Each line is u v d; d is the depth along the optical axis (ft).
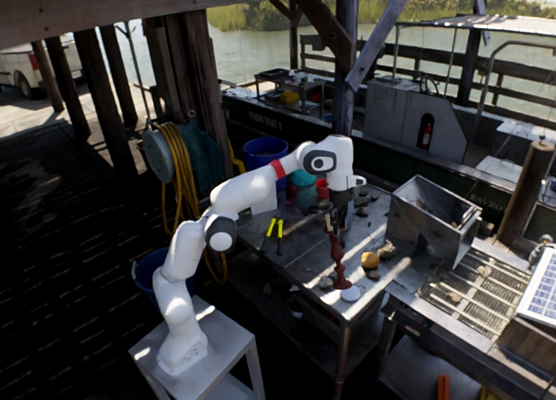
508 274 4.757
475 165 13.460
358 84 10.448
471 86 18.710
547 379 3.304
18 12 3.627
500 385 3.782
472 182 10.170
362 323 6.123
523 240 9.082
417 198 5.318
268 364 6.819
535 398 3.563
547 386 3.143
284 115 15.467
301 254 5.331
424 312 4.281
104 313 8.047
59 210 12.094
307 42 26.850
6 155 17.012
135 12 4.620
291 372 6.647
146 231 10.804
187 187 6.361
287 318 6.508
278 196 6.796
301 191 6.915
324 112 19.576
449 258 4.781
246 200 3.402
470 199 10.553
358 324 5.920
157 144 5.841
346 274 4.927
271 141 7.074
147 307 8.191
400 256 5.183
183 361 4.173
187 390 3.928
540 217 8.981
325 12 9.831
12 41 3.717
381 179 12.297
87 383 6.475
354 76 10.148
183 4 5.050
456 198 5.143
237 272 7.613
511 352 3.642
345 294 4.531
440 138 11.126
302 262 5.179
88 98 25.490
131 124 19.572
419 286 4.666
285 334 6.228
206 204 6.675
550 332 3.257
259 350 7.103
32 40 3.875
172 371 4.121
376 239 5.548
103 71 11.186
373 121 12.910
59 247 10.267
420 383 5.584
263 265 7.762
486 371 3.963
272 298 6.941
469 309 5.244
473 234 5.158
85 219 11.526
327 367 5.612
